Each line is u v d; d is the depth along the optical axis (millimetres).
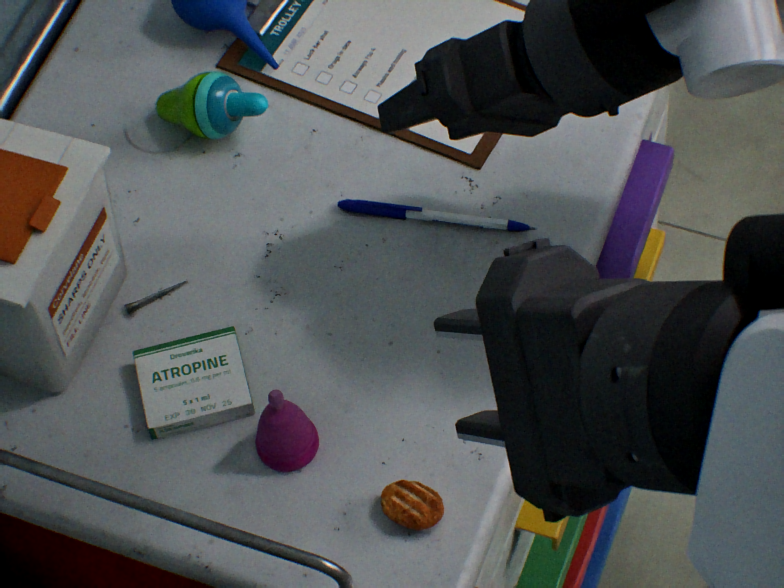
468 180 1329
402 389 1237
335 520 1187
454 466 1202
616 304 716
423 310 1270
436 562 1165
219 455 1219
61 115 1391
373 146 1352
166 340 1272
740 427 617
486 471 1199
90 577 1346
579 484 757
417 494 1171
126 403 1246
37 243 1148
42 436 1236
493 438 818
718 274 2397
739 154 2503
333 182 1336
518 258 771
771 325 605
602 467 740
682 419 662
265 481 1206
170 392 1229
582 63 1073
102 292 1259
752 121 2533
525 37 1096
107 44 1427
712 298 674
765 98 2554
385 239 1305
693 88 1032
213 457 1219
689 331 667
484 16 1409
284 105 1379
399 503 1172
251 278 1295
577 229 1298
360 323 1268
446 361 1247
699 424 657
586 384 707
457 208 1316
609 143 1338
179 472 1214
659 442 678
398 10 1418
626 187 1366
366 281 1287
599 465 741
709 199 2464
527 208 1311
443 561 1165
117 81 1405
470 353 1249
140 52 1420
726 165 2494
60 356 1217
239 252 1308
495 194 1320
